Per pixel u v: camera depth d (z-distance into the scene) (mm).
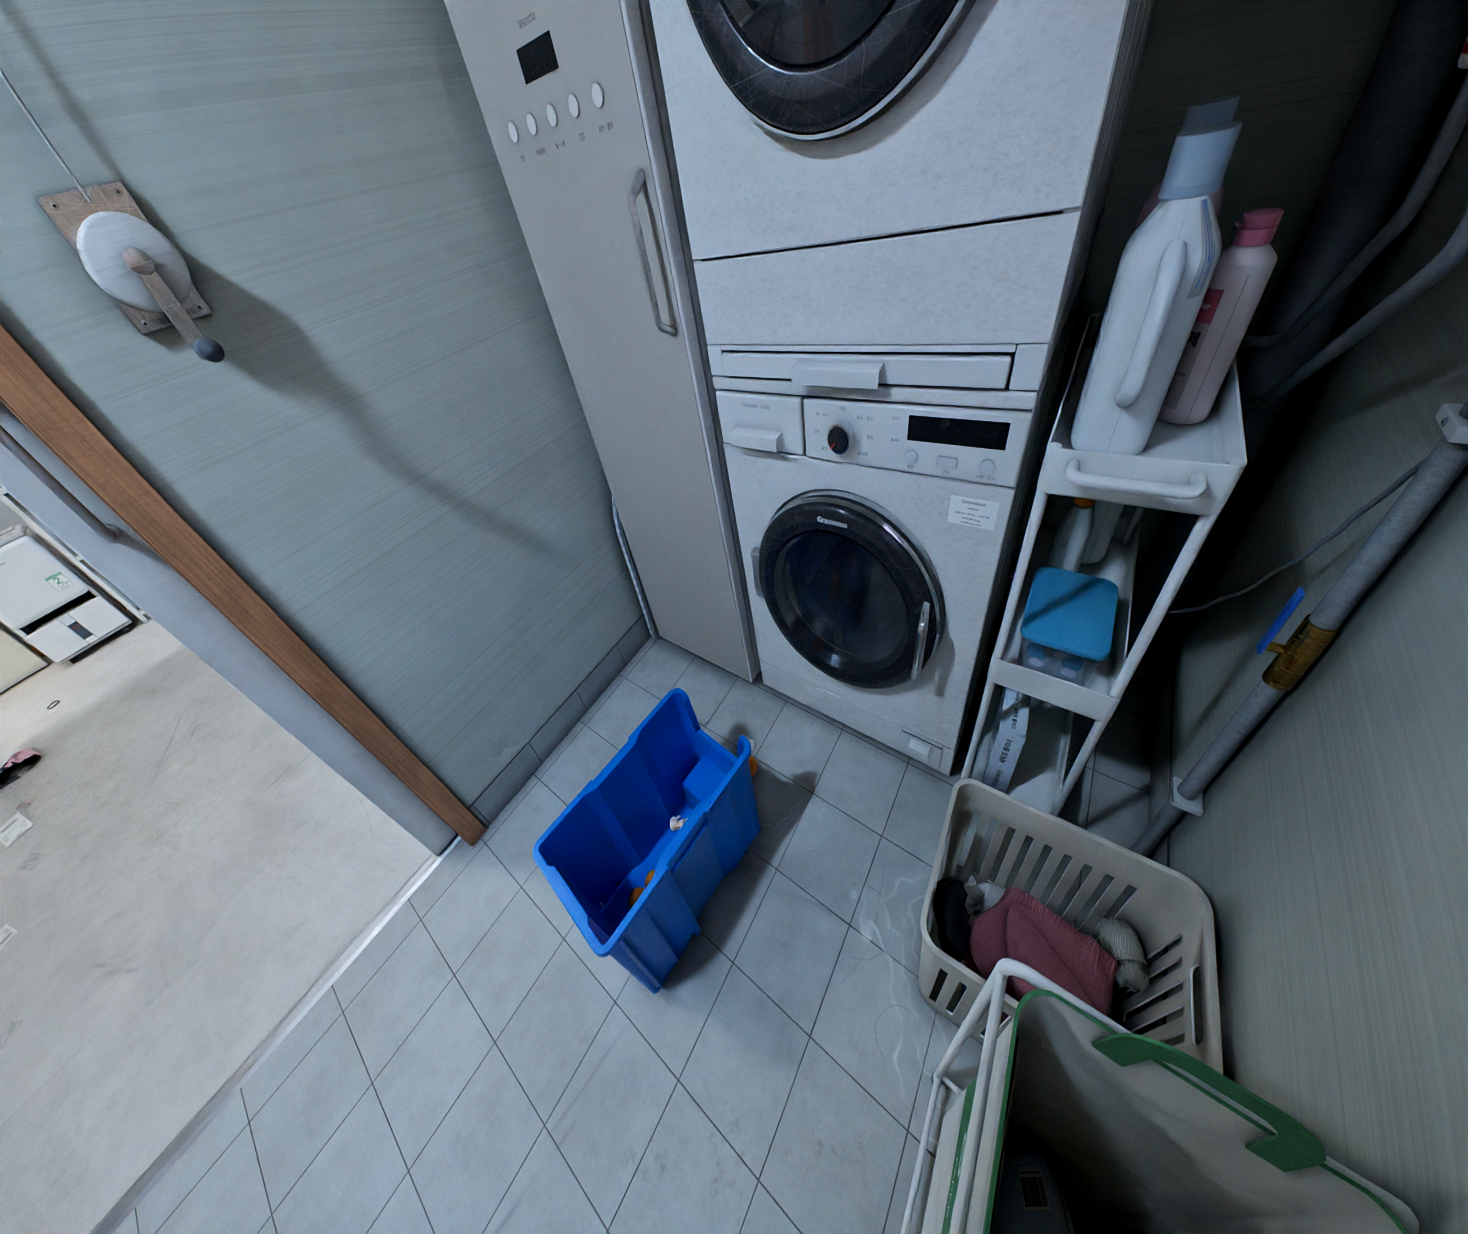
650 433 1102
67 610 2536
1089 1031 396
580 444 1321
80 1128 1050
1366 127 661
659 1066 921
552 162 860
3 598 2270
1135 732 1166
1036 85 483
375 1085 998
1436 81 606
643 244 788
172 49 653
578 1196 828
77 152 611
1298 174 777
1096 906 826
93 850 1602
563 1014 1012
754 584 1222
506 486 1172
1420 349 596
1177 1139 400
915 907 1010
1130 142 865
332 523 909
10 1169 1015
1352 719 542
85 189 618
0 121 561
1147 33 793
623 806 1075
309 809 1536
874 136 582
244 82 711
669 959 970
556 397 1230
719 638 1433
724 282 811
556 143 833
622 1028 974
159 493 728
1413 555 518
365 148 834
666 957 958
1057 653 823
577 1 684
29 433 659
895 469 797
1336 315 772
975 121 522
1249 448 900
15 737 2153
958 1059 844
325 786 1589
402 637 1055
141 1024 1181
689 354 907
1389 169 662
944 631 925
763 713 1427
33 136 583
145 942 1332
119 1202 945
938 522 805
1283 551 798
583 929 808
